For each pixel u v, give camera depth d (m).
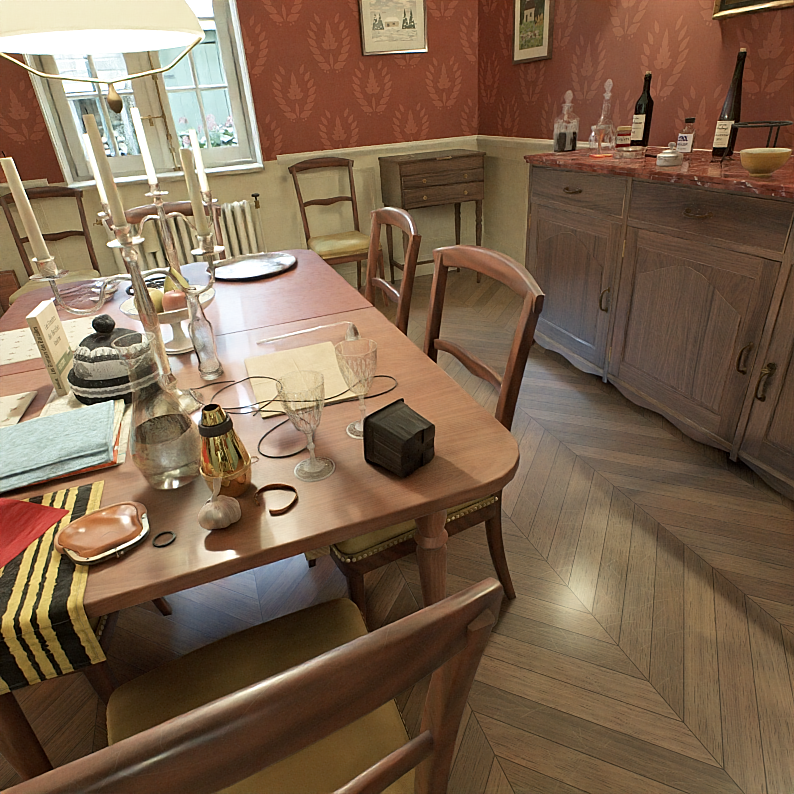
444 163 3.624
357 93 3.679
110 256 3.578
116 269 3.623
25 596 0.681
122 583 0.693
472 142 4.086
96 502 0.839
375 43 3.572
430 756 0.595
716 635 1.407
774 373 1.701
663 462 2.054
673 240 1.948
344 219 4.010
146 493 0.855
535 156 2.567
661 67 2.473
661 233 1.997
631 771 1.144
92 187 3.352
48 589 0.689
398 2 3.515
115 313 1.656
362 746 0.775
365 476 0.856
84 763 0.317
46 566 0.725
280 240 3.914
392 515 0.781
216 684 0.872
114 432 0.995
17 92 3.066
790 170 1.733
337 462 0.894
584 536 1.746
